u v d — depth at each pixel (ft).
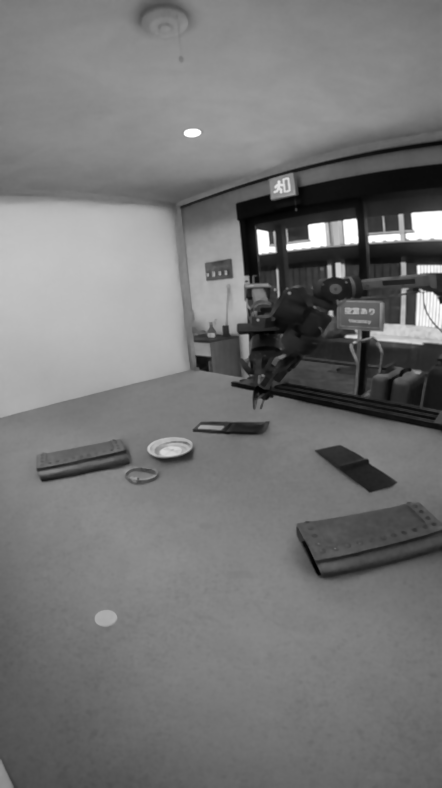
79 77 2.329
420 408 2.611
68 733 0.419
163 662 0.724
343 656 0.695
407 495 1.537
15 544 1.295
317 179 6.244
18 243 2.798
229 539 1.359
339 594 0.974
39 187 6.159
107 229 3.400
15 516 1.522
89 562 1.212
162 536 1.397
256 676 0.658
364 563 1.059
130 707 0.539
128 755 0.371
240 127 4.278
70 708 0.510
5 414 3.209
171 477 1.938
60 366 3.532
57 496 1.736
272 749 0.391
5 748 0.329
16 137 3.585
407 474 1.738
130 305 3.930
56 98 2.722
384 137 4.263
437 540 1.092
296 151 5.335
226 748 0.403
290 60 2.226
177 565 1.203
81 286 3.431
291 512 1.525
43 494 1.753
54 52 1.727
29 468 2.074
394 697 0.499
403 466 1.832
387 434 2.301
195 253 9.963
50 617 0.886
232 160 5.882
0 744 0.338
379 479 1.701
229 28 1.637
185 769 0.337
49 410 3.348
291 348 2.010
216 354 9.524
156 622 0.900
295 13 1.352
